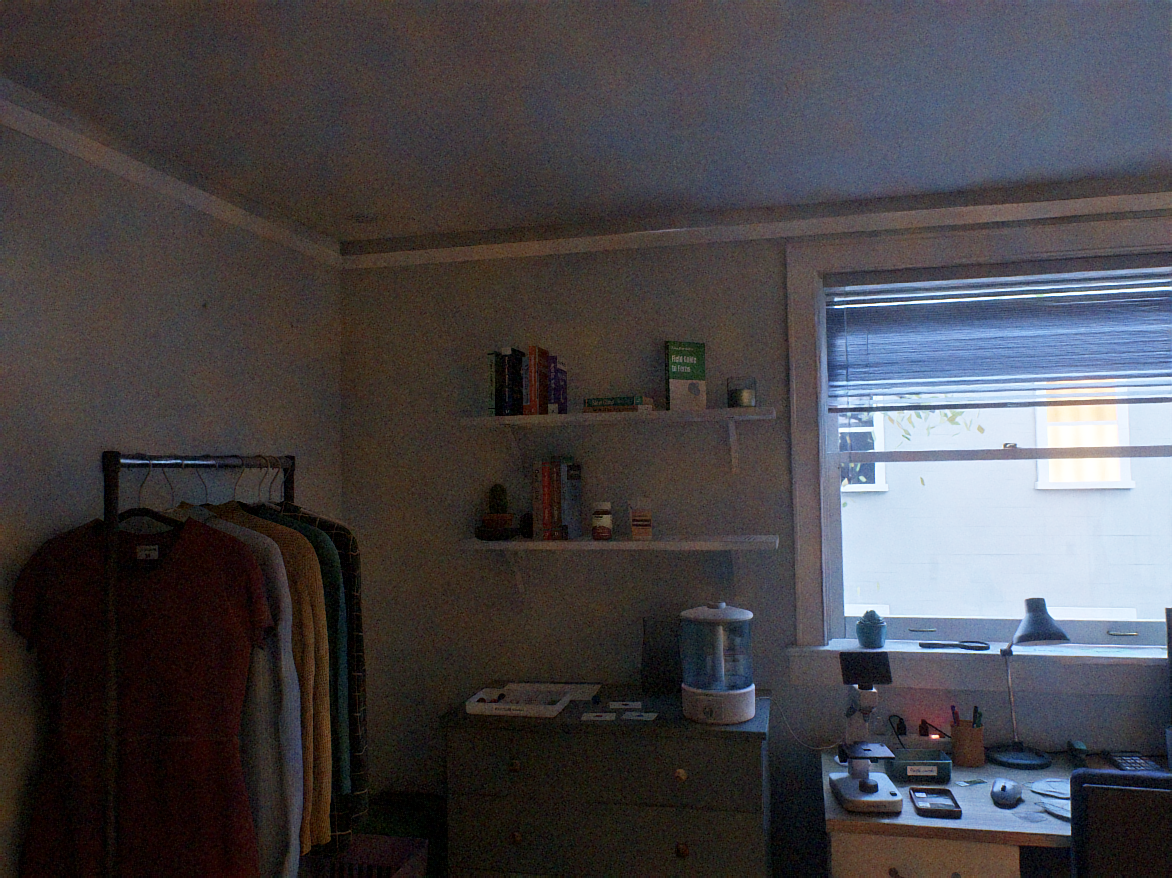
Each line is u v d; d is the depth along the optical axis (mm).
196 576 1635
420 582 2930
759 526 2696
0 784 1709
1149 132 2166
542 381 2755
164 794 1636
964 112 2022
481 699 2490
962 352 2613
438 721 2900
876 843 2024
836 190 2574
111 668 1598
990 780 2260
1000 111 2020
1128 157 2340
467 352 2921
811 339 2669
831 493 2749
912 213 2607
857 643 2665
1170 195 2459
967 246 2580
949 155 2301
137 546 1703
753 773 2237
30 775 1775
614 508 2796
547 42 1657
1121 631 2560
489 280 2913
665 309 2781
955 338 2624
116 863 1592
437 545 2921
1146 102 1984
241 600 1607
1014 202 2568
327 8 1523
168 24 1566
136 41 1625
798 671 2643
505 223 2851
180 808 1628
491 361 2735
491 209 2698
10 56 1673
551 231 2872
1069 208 2522
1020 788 2128
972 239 2577
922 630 2652
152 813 1647
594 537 2621
